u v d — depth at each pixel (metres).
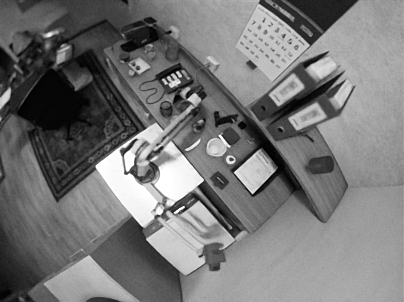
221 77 1.076
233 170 1.060
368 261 0.271
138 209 0.883
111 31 2.076
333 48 0.375
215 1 0.584
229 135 1.028
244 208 1.035
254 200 1.058
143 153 0.488
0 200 1.198
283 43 0.532
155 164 0.906
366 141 0.475
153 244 0.858
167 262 1.064
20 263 1.056
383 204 0.396
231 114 1.139
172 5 0.807
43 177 1.518
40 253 1.262
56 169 1.581
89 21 1.825
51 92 0.873
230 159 0.997
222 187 1.020
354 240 0.406
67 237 1.452
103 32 2.046
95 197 1.646
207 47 0.941
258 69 0.769
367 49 0.261
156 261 0.932
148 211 0.892
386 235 0.280
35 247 1.259
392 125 0.323
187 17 0.826
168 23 1.015
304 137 0.667
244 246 0.959
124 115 1.877
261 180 1.084
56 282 0.372
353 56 0.328
